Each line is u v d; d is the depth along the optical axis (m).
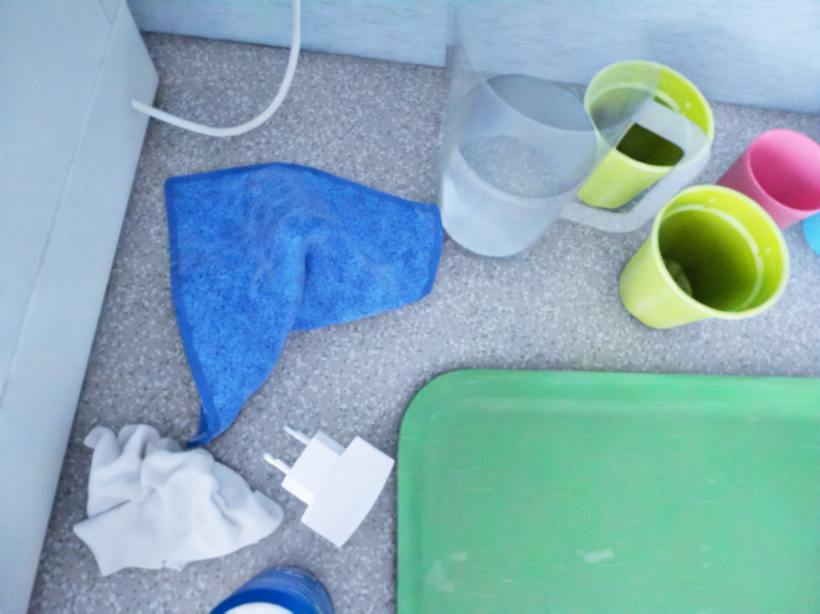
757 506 0.401
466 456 0.391
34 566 0.328
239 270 0.396
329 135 0.467
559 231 0.461
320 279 0.407
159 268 0.415
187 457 0.347
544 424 0.404
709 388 0.410
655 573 0.379
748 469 0.410
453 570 0.366
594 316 0.440
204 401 0.361
